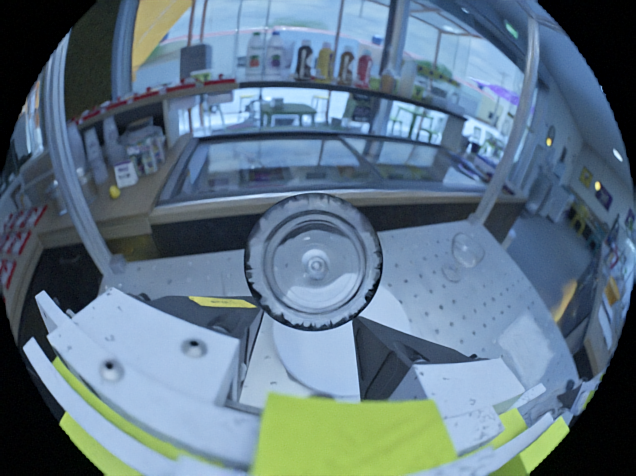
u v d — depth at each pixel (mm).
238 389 58
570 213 3686
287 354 360
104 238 544
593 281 767
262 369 347
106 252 399
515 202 1092
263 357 364
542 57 1038
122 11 421
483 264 607
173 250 676
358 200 748
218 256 528
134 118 737
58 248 466
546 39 573
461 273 570
